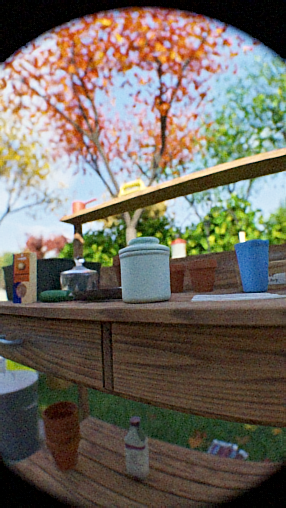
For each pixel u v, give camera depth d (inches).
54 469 28.39
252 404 9.32
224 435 47.55
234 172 29.31
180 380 11.27
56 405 33.07
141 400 13.34
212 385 10.38
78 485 25.55
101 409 63.36
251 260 16.07
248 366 9.59
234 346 9.99
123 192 40.16
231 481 24.56
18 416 41.22
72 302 20.32
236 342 9.96
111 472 28.59
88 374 14.74
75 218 44.96
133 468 27.63
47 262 26.36
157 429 52.22
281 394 8.72
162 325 12.08
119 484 26.18
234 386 9.83
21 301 22.14
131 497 23.72
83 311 13.84
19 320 19.88
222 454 39.96
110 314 12.66
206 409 10.43
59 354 16.47
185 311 10.29
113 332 13.80
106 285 43.78
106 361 14.01
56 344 16.72
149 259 14.16
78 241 47.56
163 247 14.67
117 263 30.03
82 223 48.69
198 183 32.42
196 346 10.96
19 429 40.89
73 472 28.19
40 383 82.99
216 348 10.43
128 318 11.98
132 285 14.24
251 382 9.45
